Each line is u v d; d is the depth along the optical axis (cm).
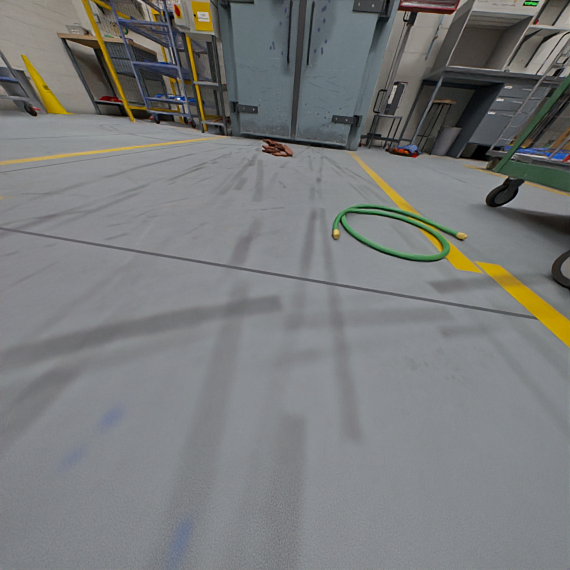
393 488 13.9
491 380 21.0
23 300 23.6
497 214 71.6
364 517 12.8
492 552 12.1
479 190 104.8
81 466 13.4
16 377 17.2
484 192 101.7
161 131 197.1
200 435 15.3
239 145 164.6
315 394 18.3
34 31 242.1
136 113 355.6
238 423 16.1
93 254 31.8
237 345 21.5
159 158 94.6
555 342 26.0
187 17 161.9
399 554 11.8
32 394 16.3
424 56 255.2
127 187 58.2
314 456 14.9
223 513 12.4
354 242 43.5
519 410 18.9
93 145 105.4
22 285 25.4
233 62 184.6
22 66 237.3
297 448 15.2
